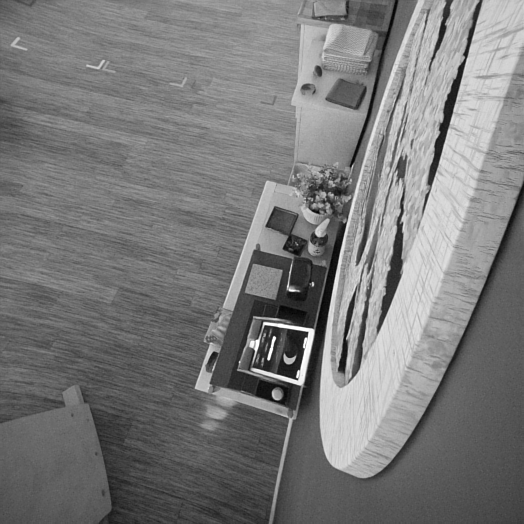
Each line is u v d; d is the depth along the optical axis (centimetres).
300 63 212.4
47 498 141.7
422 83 50.2
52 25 310.5
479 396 20.2
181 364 193.2
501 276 20.5
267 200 143.7
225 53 297.5
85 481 160.0
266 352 96.8
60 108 272.9
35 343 199.8
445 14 56.8
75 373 192.7
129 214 233.2
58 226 230.2
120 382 190.2
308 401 117.6
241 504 168.9
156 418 182.8
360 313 52.2
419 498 25.6
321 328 136.5
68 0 323.5
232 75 286.6
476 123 22.8
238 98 276.0
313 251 127.5
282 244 135.3
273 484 171.2
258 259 116.2
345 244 93.8
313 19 184.9
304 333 91.5
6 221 232.2
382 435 28.5
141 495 171.5
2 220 232.6
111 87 282.1
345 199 113.7
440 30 56.7
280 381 88.2
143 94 278.7
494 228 20.8
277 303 109.9
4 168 249.7
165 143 258.0
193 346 197.0
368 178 87.6
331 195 118.6
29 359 196.6
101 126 265.3
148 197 238.6
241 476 172.5
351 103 166.1
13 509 130.8
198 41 304.0
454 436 22.0
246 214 232.0
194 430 180.3
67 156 253.8
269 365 94.0
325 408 56.9
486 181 20.5
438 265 22.8
